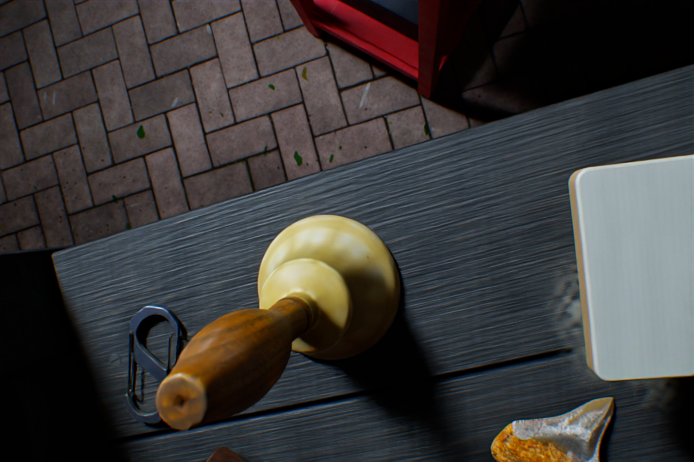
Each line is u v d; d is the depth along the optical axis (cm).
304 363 25.5
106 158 134.3
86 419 29.2
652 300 16.7
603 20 109.7
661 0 107.1
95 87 134.3
